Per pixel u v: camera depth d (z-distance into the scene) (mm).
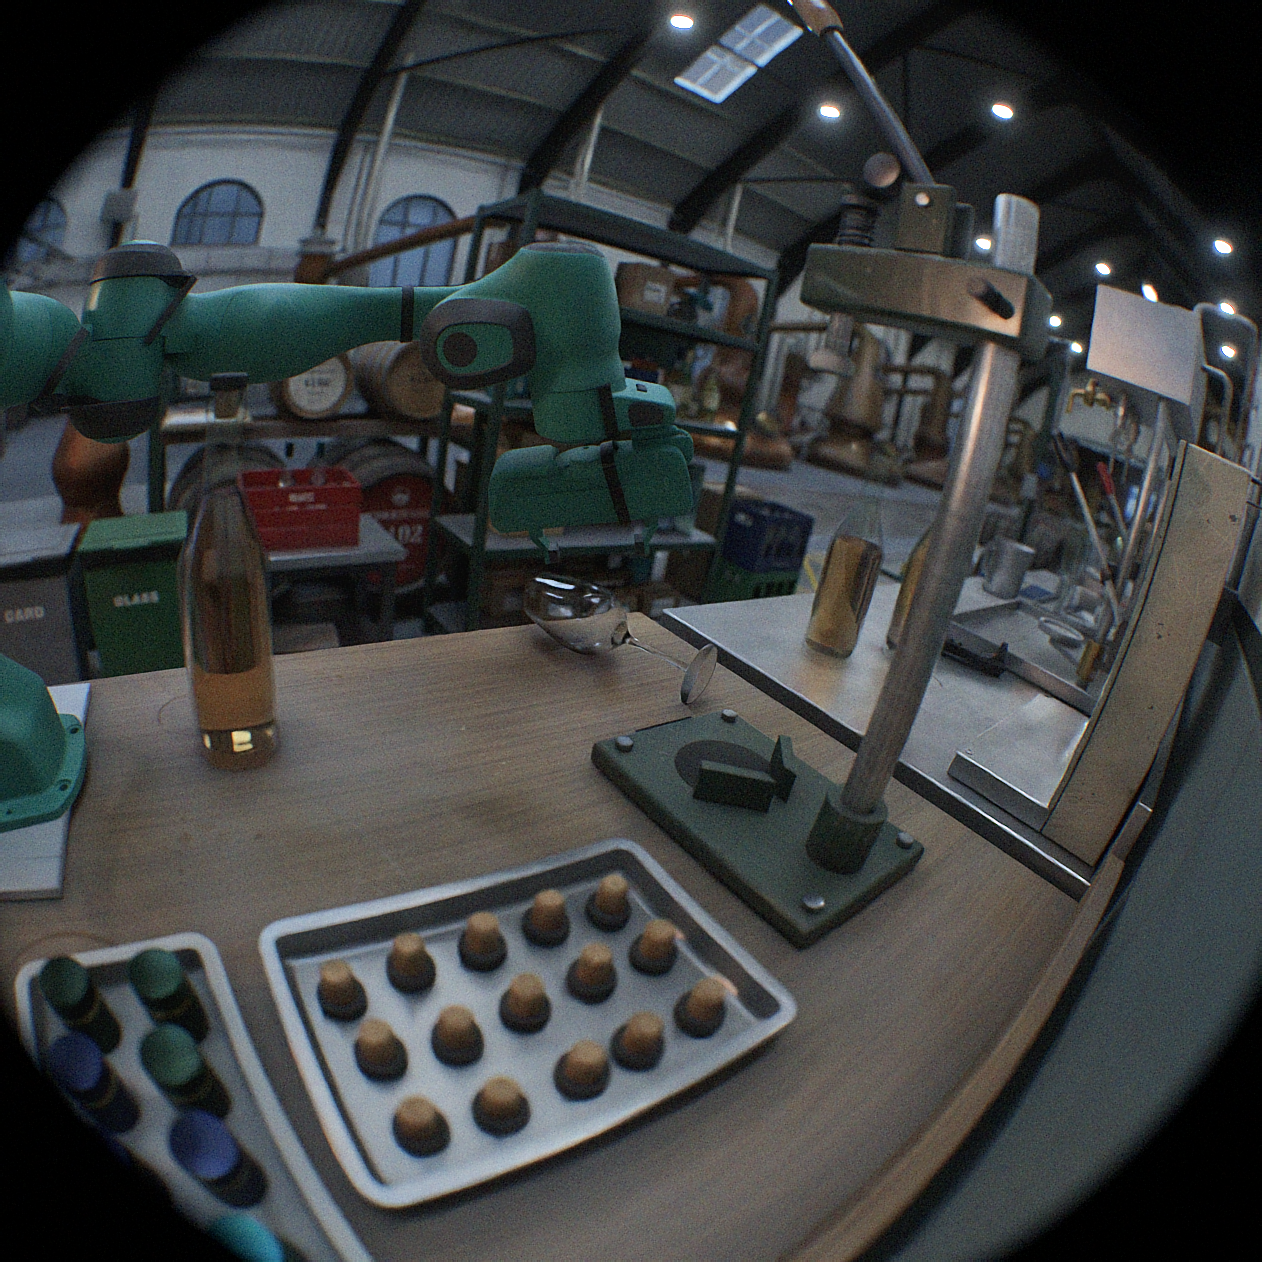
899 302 352
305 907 356
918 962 397
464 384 539
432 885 404
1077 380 24899
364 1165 205
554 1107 267
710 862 463
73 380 416
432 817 467
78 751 378
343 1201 188
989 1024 340
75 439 1683
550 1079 283
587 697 681
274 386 2214
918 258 333
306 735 521
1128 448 1001
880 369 12289
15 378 313
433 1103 253
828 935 419
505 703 640
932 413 14950
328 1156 209
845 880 445
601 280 494
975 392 334
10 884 251
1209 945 132
